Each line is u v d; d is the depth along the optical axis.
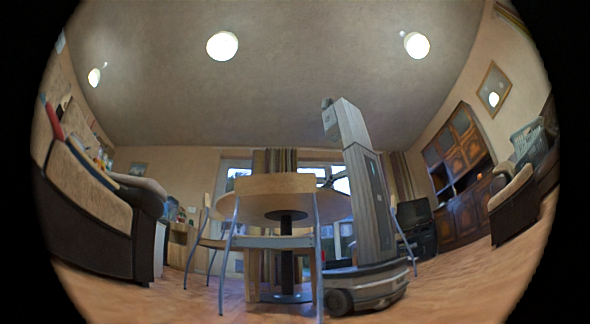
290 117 2.735
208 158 3.084
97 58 0.947
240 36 1.608
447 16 0.980
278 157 2.991
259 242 0.840
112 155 2.666
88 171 0.317
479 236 1.018
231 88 2.217
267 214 1.474
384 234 0.824
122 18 0.735
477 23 0.716
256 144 3.274
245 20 1.446
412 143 3.313
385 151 3.207
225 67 1.933
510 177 0.555
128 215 0.540
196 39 1.526
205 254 2.203
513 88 0.547
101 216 0.335
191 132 2.893
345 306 0.589
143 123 2.527
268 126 2.888
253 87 2.236
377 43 1.660
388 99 2.390
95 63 0.989
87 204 0.255
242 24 1.483
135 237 0.570
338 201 1.258
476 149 1.370
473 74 1.373
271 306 0.856
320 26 1.551
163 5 0.963
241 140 3.161
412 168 3.320
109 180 0.460
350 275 0.656
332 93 2.353
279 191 0.928
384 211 0.918
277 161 3.018
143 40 1.251
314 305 0.871
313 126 2.915
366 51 1.775
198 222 2.455
